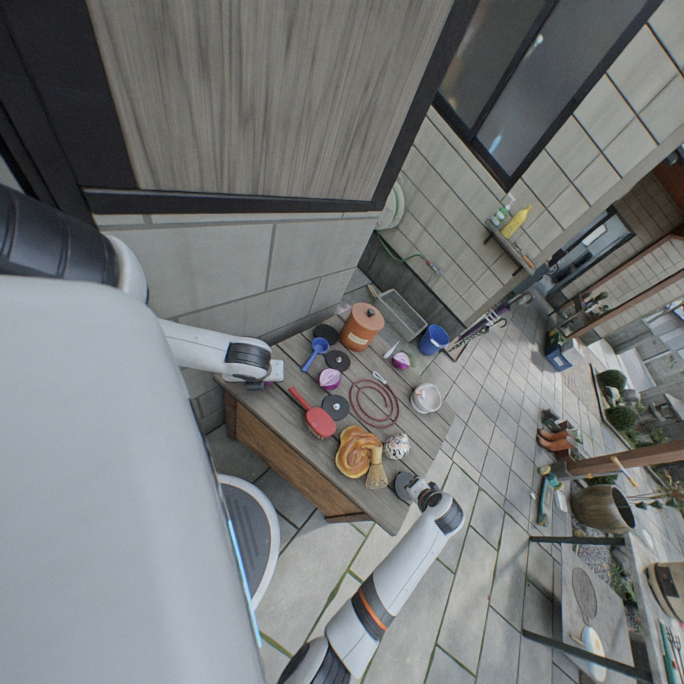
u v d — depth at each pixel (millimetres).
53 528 60
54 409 69
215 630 69
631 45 996
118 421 75
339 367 808
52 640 53
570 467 2318
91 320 83
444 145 1445
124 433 75
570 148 1228
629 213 4819
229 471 998
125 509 68
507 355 3202
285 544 992
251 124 322
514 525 1793
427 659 1084
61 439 67
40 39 183
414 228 1791
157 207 311
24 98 197
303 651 335
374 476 708
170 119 264
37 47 185
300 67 315
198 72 254
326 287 826
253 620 104
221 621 71
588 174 1250
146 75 231
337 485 643
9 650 50
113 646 57
